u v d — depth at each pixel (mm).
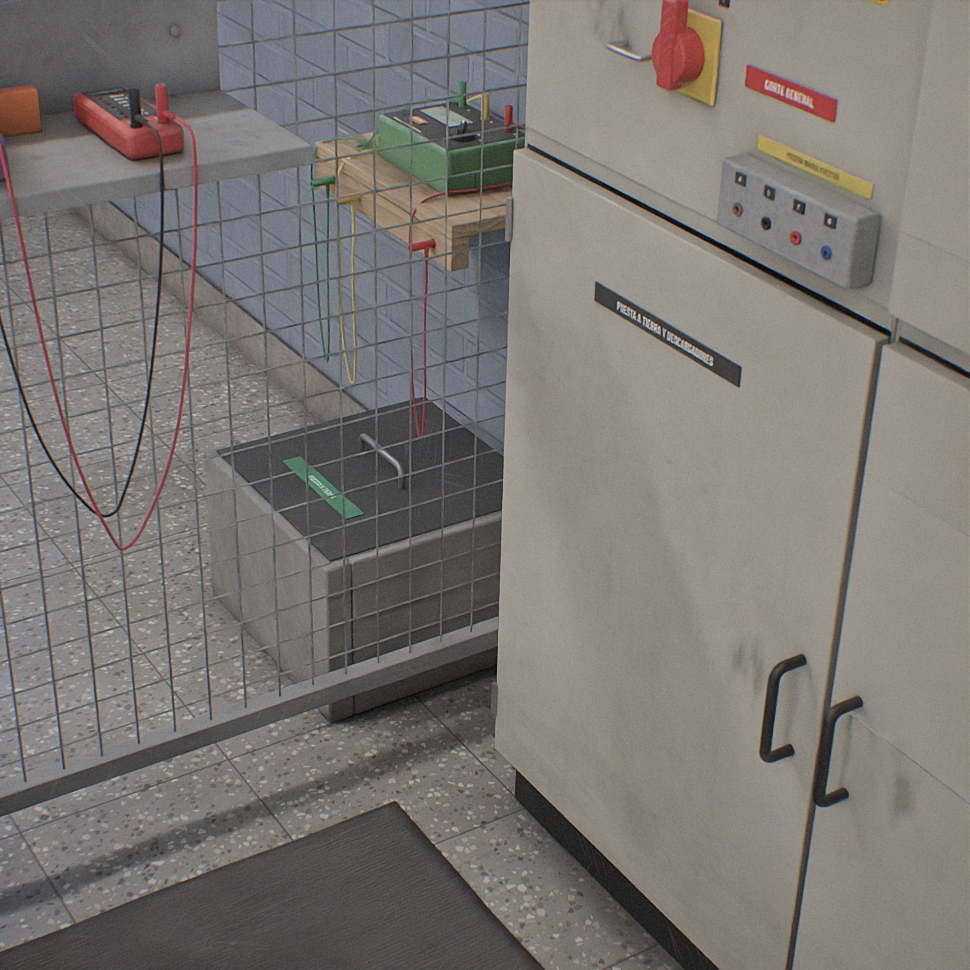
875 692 1666
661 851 2069
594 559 2033
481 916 2235
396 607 2548
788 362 1654
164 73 1907
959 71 1390
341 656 2531
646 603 1963
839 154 1549
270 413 3418
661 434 1858
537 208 1951
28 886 2267
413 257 2939
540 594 2160
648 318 1823
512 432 2119
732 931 1982
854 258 1527
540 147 1949
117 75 1879
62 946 2172
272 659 2712
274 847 2337
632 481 1926
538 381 2040
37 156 1744
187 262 3797
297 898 2255
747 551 1781
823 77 1542
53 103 1854
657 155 1769
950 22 1385
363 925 2216
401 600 2547
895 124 1483
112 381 3521
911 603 1593
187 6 1888
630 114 1790
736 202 1635
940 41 1399
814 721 1758
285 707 2400
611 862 2177
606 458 1959
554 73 1886
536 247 1973
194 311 3812
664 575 1919
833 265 1546
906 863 1691
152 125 1741
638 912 2228
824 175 1569
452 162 2397
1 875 2283
